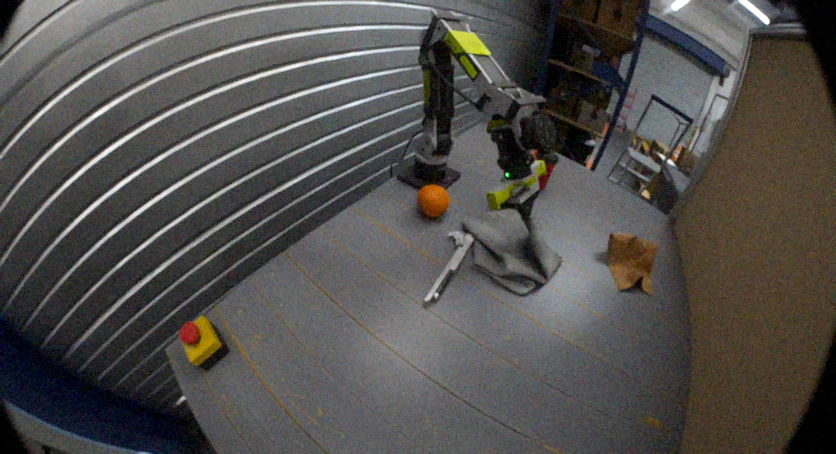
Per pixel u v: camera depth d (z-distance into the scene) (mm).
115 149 271
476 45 415
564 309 443
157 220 425
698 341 296
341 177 919
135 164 328
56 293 167
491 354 385
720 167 385
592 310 436
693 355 289
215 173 522
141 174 350
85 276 256
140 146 324
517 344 396
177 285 529
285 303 436
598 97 1638
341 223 599
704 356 247
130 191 337
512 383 344
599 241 587
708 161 458
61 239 183
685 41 2016
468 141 954
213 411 262
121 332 370
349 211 630
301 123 669
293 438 264
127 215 348
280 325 403
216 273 642
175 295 530
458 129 1484
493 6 1064
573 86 2014
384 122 950
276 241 804
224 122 483
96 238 278
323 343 389
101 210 279
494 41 1276
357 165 962
